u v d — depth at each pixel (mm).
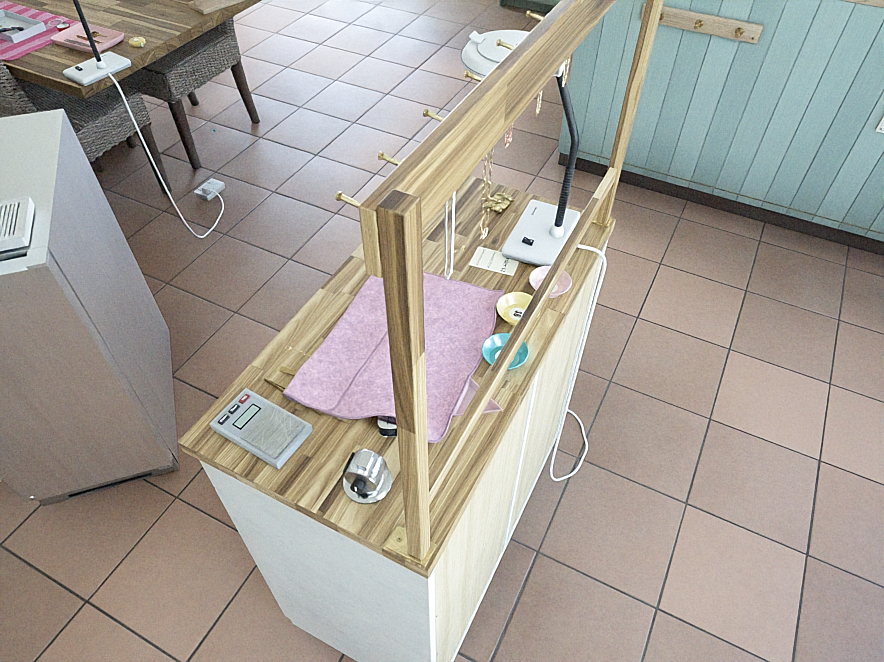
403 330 477
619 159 1138
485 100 505
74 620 1606
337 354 1017
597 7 710
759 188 2585
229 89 3419
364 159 2985
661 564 1713
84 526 1772
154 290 2395
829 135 2331
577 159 2905
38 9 2276
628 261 2523
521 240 1180
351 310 1078
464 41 3829
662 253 2557
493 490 1106
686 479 1883
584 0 655
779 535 1770
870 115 2227
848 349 2226
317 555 1001
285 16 4050
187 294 2382
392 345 497
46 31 2154
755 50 2256
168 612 1621
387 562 863
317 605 1244
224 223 2663
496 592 1660
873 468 1913
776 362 2185
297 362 1013
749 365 2175
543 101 3359
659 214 2725
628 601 1648
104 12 2263
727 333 2272
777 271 2491
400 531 823
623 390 2100
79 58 2027
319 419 941
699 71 2390
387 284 448
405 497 687
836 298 2394
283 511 926
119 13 2258
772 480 1883
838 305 2369
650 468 1907
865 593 1666
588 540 1756
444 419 933
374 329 1054
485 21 4023
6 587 1659
